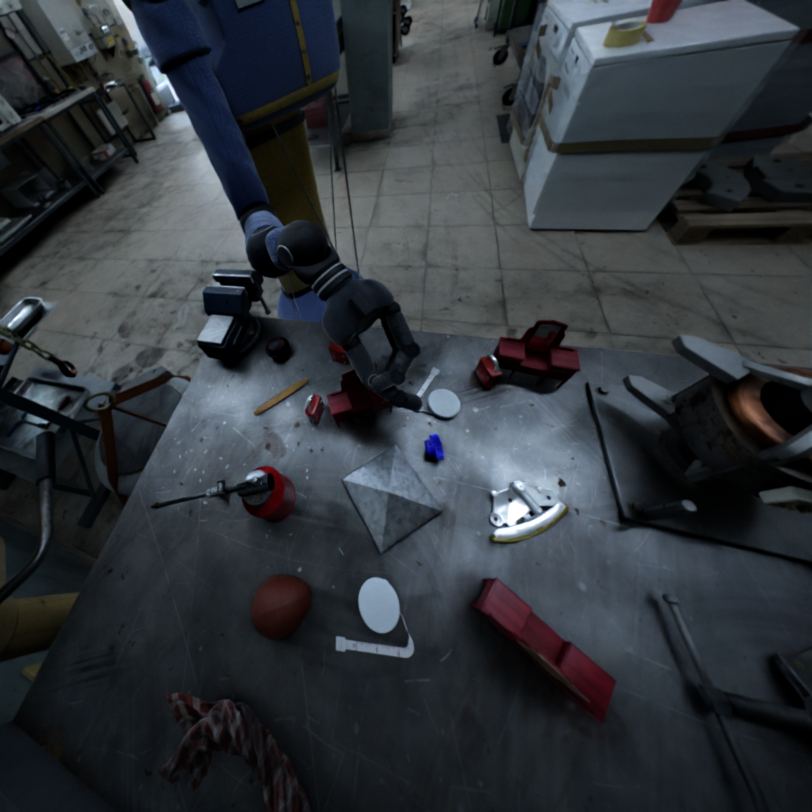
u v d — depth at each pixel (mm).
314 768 326
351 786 314
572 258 1672
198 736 338
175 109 5362
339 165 2815
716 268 1456
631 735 296
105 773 356
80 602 465
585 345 1373
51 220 3645
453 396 516
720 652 314
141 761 355
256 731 328
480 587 380
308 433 545
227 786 331
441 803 297
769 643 310
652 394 401
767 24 1086
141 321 2153
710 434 326
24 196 3234
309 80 836
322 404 551
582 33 1403
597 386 479
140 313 2210
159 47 664
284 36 750
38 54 3483
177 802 332
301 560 436
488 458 462
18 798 318
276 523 471
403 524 423
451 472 461
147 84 4775
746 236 1505
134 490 552
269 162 1161
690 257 1521
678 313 1368
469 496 438
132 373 1874
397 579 402
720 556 353
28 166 3565
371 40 2483
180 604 437
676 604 323
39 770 351
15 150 3440
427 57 4214
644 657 322
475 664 344
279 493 431
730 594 335
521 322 1510
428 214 2170
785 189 1431
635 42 1218
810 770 267
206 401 633
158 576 463
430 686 342
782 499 290
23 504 1507
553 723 310
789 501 286
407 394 422
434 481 459
